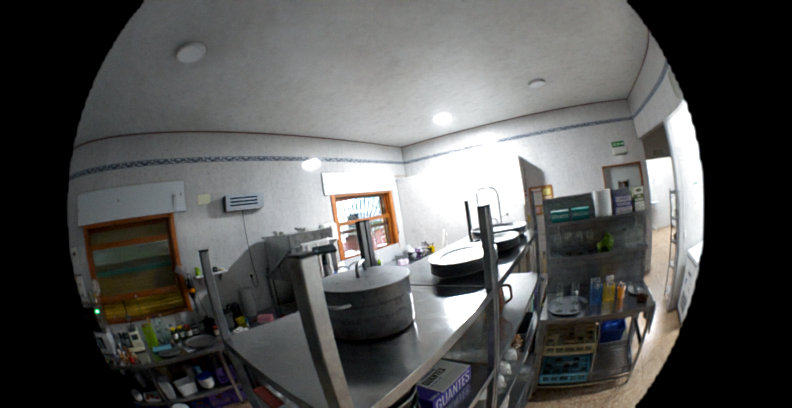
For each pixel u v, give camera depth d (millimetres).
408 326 655
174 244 2456
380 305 599
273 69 2027
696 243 1161
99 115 1145
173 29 969
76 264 968
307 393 393
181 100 1935
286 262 3047
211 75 1764
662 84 1215
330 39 1786
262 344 607
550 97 3508
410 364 470
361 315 591
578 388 1566
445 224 5387
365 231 1152
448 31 1847
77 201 1170
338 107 3284
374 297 596
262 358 528
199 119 2505
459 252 1218
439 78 2799
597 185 3804
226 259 3007
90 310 931
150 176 2264
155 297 2236
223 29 1260
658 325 1518
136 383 1310
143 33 761
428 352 506
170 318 2232
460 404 659
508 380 1102
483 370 818
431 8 1525
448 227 5353
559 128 4145
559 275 2169
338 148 4767
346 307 576
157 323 2061
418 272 1205
